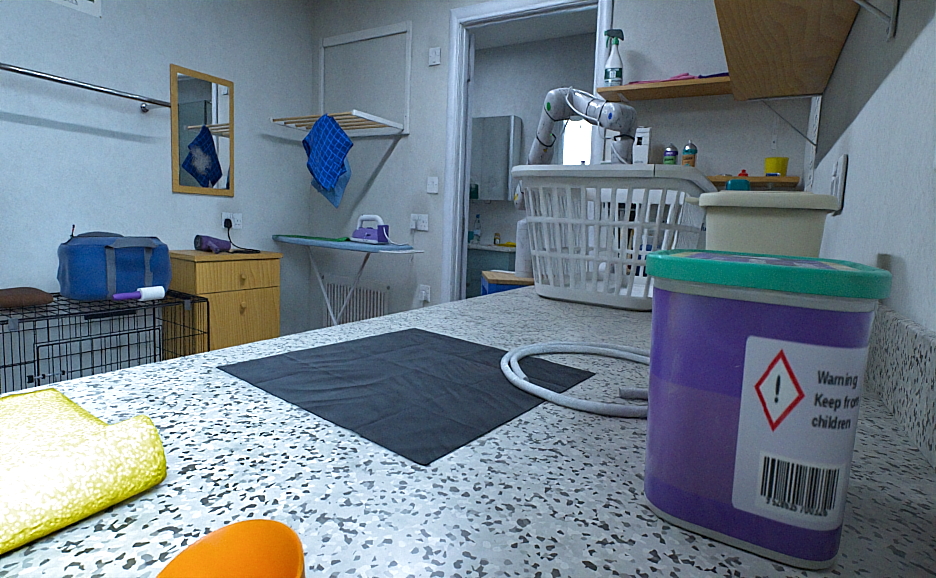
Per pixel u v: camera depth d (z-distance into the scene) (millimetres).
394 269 3441
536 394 440
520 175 1001
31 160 2382
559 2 2700
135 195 2776
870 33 853
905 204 537
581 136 4441
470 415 391
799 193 572
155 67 2813
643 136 2362
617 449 348
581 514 267
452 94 3092
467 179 3268
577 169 927
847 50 1119
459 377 485
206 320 2787
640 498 286
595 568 225
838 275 207
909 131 551
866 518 279
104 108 2617
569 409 420
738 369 235
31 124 2372
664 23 2439
